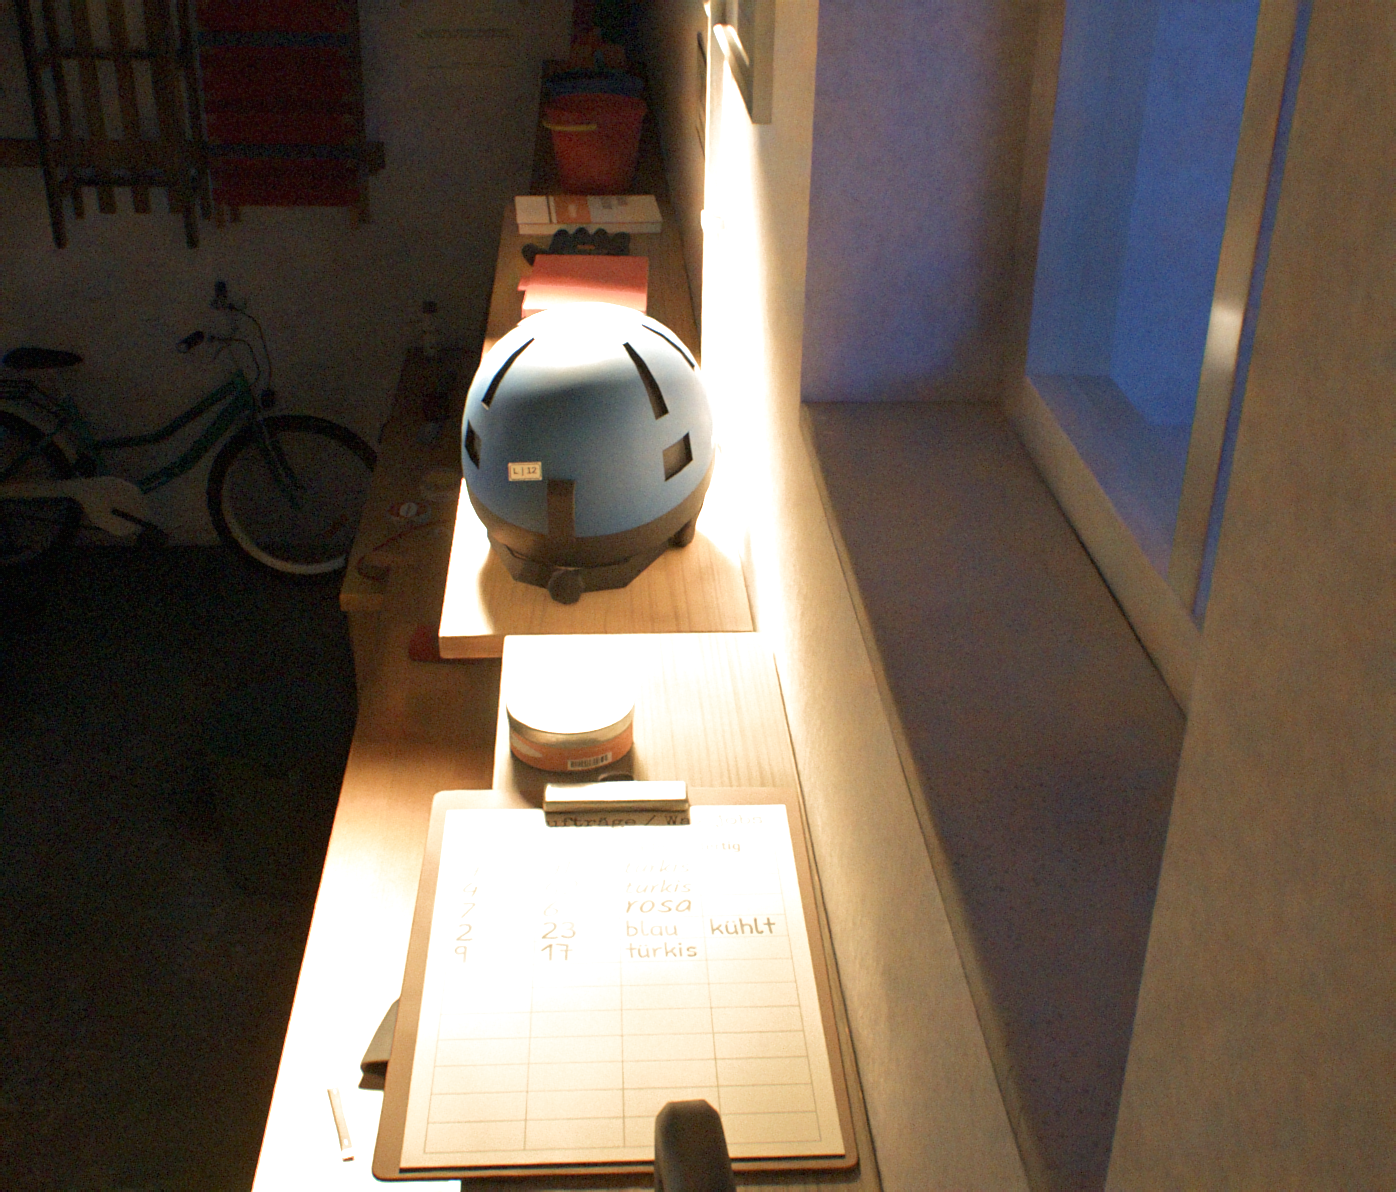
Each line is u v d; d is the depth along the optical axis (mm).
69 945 3361
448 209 4567
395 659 2588
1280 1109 336
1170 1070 400
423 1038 869
